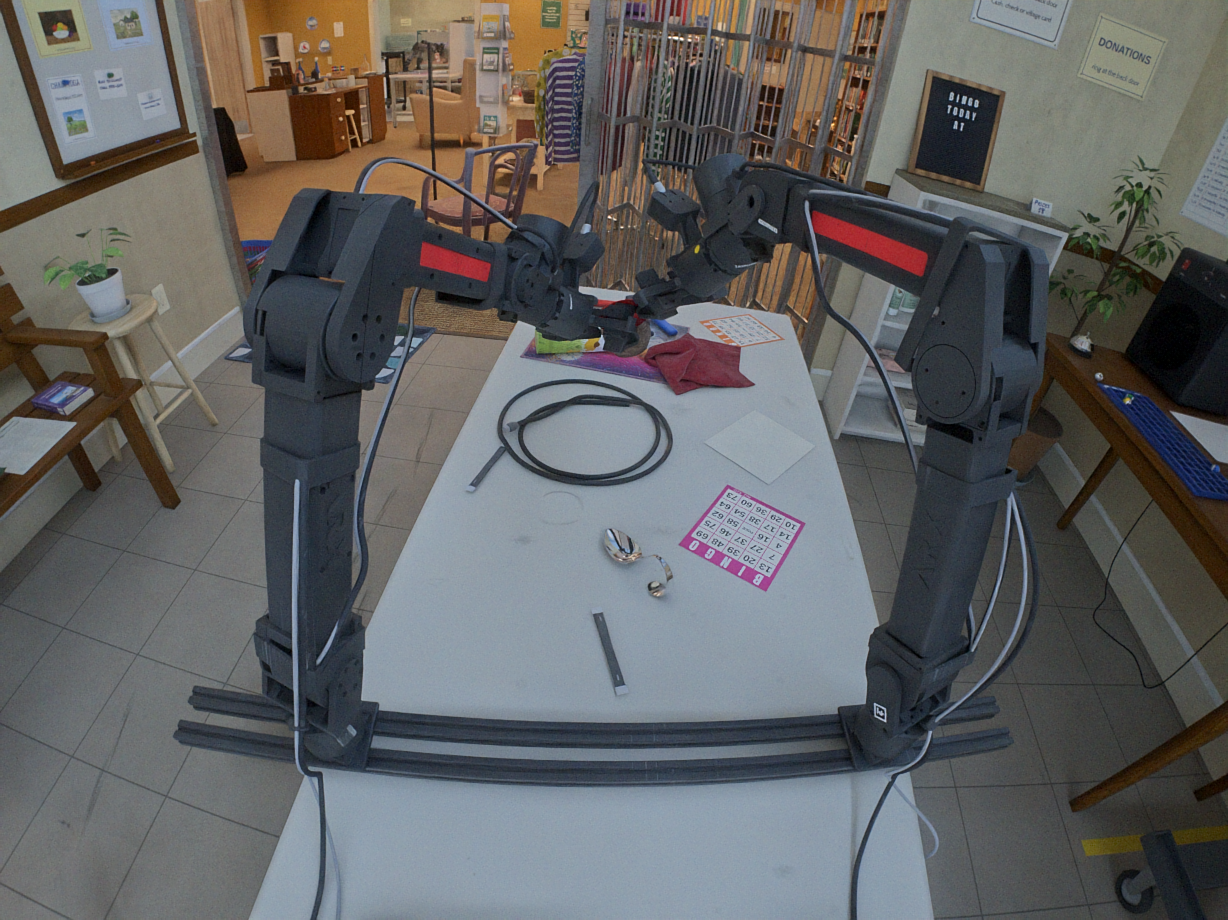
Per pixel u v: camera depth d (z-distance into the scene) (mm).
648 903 404
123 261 1675
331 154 5556
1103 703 1315
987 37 1409
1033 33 1364
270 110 5207
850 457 2111
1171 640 1367
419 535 694
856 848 442
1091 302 1566
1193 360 1156
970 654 414
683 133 3069
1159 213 1537
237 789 1023
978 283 294
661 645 606
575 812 462
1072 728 1259
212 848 919
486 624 607
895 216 360
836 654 608
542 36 6824
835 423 2192
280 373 324
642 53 1662
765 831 456
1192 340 1159
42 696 1071
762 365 1088
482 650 582
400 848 419
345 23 6763
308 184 4695
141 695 1137
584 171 1942
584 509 754
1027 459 1977
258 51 6680
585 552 698
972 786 1151
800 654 606
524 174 2592
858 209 384
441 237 395
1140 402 1168
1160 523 1499
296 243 316
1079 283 1876
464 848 427
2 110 1087
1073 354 1372
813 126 5222
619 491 786
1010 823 1074
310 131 5364
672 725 514
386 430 2006
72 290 1481
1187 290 1175
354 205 327
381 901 383
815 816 467
